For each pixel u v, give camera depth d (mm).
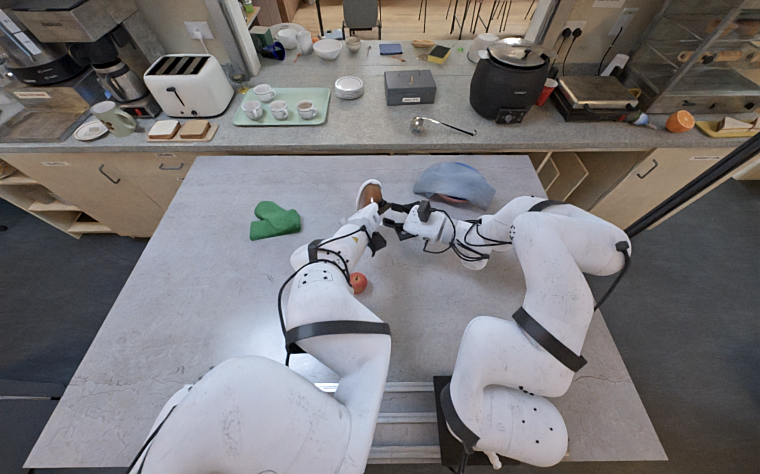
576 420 662
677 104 1298
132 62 1285
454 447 612
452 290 849
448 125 1224
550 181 1579
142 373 716
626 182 1495
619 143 1242
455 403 405
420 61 1660
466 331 426
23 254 1907
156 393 690
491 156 1201
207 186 1092
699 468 1279
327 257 520
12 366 1509
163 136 1201
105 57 1129
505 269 890
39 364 1515
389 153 1402
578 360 359
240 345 756
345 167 1158
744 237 2013
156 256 912
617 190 1550
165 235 960
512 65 1118
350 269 526
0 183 1496
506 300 831
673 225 2072
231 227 980
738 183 2324
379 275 876
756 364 1531
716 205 2185
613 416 667
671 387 1465
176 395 410
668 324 1653
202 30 1351
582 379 712
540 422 383
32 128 1263
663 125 1306
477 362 378
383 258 911
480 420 385
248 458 200
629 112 1197
